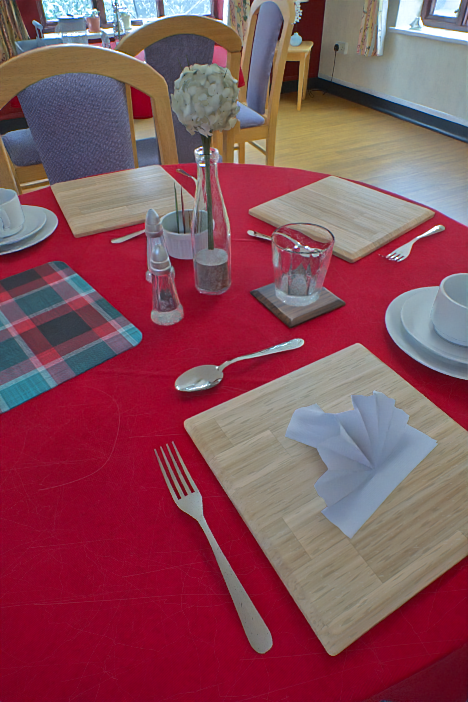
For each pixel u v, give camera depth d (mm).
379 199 879
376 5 3601
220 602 358
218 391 527
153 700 312
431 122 3630
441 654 330
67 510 419
